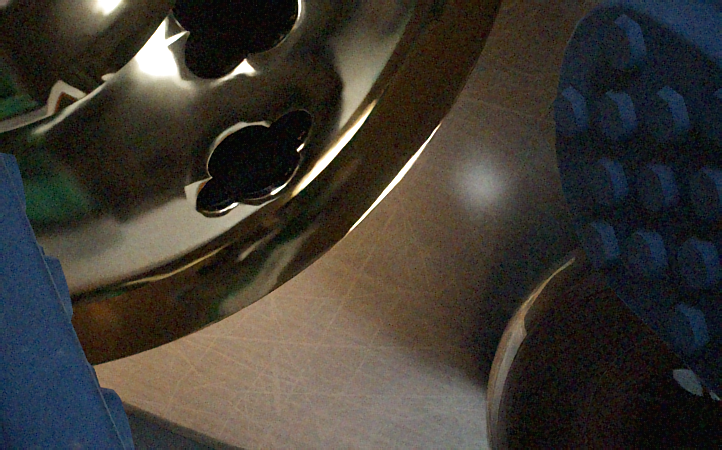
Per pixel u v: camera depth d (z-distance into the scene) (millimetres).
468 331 269
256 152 130
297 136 125
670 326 68
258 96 106
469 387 273
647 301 71
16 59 90
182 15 140
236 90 104
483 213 261
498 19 247
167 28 96
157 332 126
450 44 121
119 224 110
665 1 65
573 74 73
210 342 259
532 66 252
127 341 125
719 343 65
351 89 115
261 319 259
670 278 68
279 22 135
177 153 105
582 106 72
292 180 119
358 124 121
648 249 68
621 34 66
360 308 263
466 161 256
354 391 269
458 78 123
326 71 110
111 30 92
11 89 92
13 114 94
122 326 125
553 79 254
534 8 248
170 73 99
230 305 126
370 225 257
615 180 70
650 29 65
